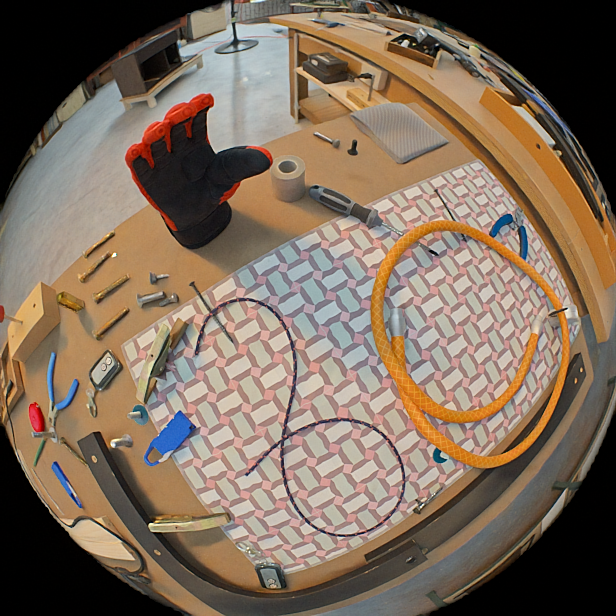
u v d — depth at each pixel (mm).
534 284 349
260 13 1983
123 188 1227
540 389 310
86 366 312
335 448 297
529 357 306
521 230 357
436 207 372
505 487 260
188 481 283
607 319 340
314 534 270
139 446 291
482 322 333
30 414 270
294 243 353
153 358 285
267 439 299
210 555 256
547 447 287
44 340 318
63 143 1437
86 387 305
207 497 279
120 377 311
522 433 290
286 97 1391
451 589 712
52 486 251
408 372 318
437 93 481
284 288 339
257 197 371
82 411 296
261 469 290
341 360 321
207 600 197
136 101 1349
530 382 313
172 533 262
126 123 1389
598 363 1022
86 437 254
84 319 327
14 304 1067
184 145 214
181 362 316
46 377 304
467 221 369
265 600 206
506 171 516
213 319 330
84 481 268
